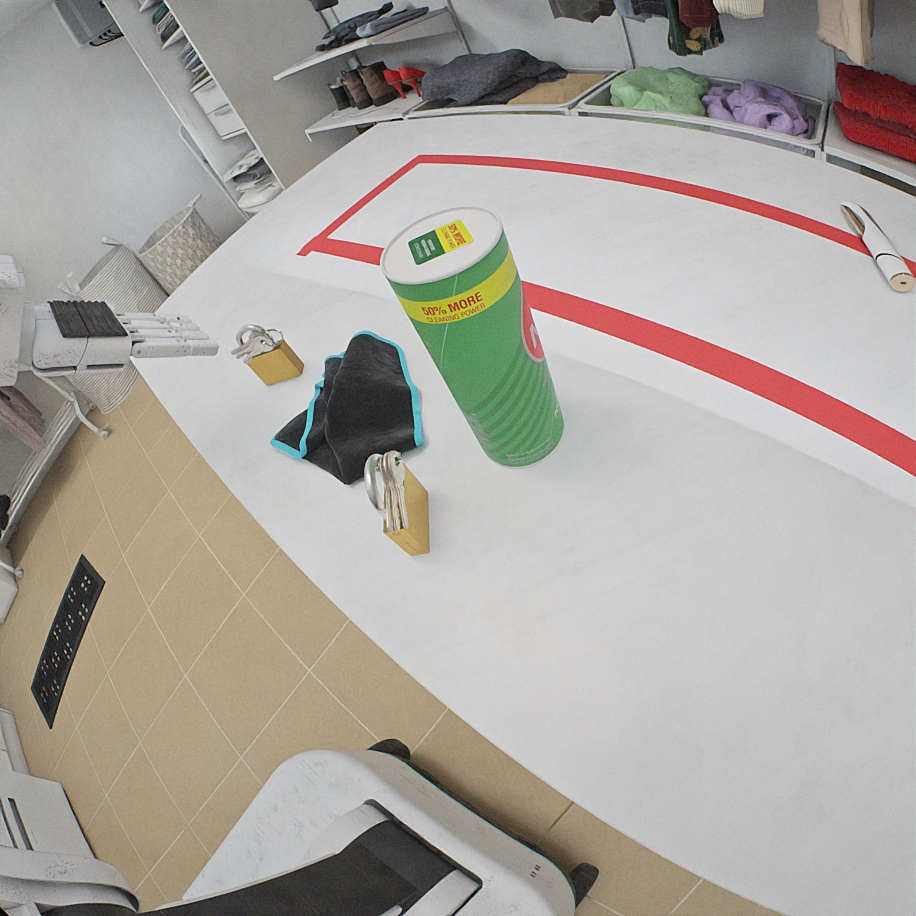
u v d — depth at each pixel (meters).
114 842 0.903
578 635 0.285
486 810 0.796
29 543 1.939
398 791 0.561
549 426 0.336
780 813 0.178
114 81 1.562
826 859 0.145
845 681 0.204
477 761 0.861
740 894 0.156
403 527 0.315
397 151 0.806
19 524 2.108
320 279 0.612
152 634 1.303
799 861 0.153
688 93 0.867
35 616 1.600
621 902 0.599
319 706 1.026
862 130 0.568
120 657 1.297
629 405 0.359
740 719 0.221
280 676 1.098
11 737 1.200
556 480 0.347
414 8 1.254
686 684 0.245
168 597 1.360
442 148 0.744
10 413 1.587
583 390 0.380
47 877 0.142
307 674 1.082
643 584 0.287
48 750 1.171
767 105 0.697
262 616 1.211
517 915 0.401
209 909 0.243
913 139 0.499
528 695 0.274
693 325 0.377
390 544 0.364
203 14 1.086
